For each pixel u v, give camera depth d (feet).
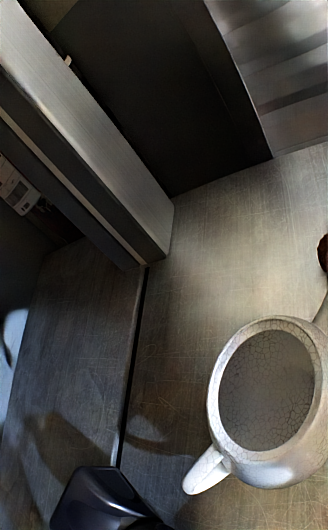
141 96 1.963
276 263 1.047
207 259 1.259
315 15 1.151
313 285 0.917
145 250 1.361
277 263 1.045
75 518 0.704
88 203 1.193
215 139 2.151
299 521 0.617
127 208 1.198
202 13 1.205
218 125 2.050
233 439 0.812
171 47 1.641
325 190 1.027
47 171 1.062
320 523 0.589
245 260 1.139
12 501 1.313
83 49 1.697
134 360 1.295
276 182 1.201
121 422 1.183
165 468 0.946
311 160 1.127
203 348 1.086
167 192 2.303
